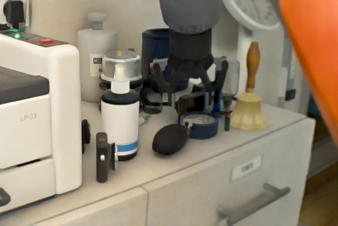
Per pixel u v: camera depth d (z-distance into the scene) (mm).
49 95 550
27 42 595
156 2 1164
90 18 954
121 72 678
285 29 210
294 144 795
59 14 1022
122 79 679
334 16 160
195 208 671
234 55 1380
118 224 589
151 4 1157
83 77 975
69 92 559
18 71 611
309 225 1643
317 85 176
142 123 846
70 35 1049
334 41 160
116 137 683
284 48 1344
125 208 589
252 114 790
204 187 671
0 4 900
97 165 622
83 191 609
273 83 1533
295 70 1598
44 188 564
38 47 567
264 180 764
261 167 744
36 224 537
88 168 676
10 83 526
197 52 747
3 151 529
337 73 158
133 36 1147
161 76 811
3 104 519
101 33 941
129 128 680
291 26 194
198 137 757
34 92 535
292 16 191
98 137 651
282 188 808
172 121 850
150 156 707
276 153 765
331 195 1840
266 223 806
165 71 1007
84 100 988
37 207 572
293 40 197
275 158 767
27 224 537
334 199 1805
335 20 159
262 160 741
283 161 786
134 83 875
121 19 1116
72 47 556
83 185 625
